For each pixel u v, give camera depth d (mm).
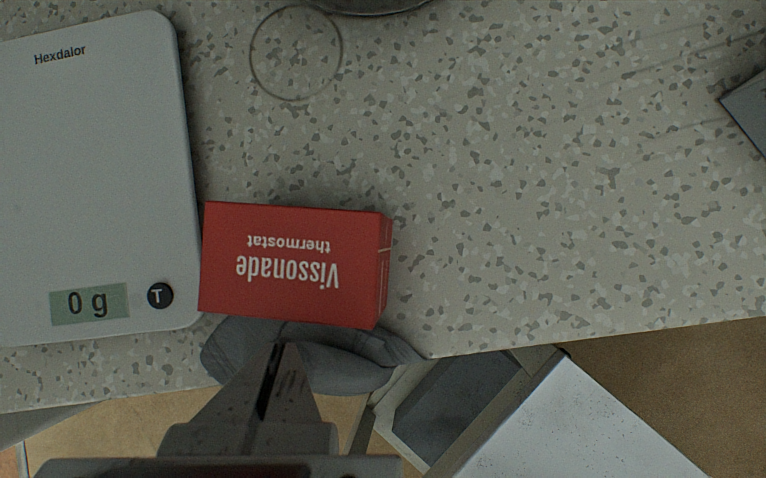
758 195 208
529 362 354
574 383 310
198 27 249
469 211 227
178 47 251
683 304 213
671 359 1022
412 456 885
